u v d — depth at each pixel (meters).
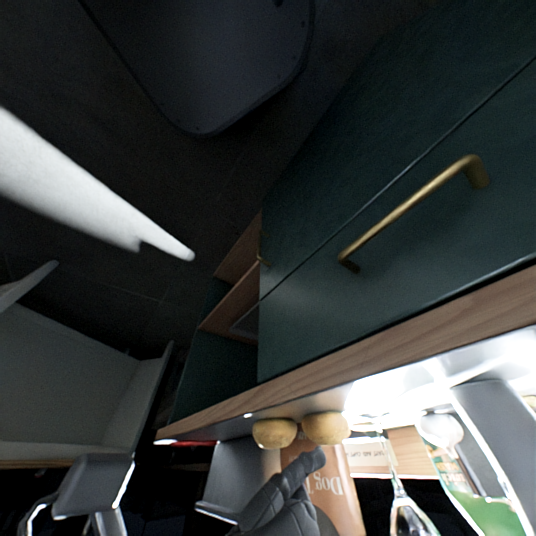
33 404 1.111
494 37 0.211
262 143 0.746
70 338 1.340
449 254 0.156
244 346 0.979
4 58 0.571
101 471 0.090
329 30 0.553
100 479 0.089
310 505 0.133
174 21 0.387
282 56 0.425
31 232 0.993
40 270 1.048
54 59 0.576
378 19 0.542
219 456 0.566
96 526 0.086
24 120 0.674
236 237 1.057
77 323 1.633
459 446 0.300
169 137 0.723
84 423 1.320
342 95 0.556
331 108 0.589
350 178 0.328
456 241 0.156
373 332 0.184
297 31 0.401
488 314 0.122
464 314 0.132
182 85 0.453
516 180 0.141
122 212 0.931
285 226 0.478
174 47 0.411
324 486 0.286
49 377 1.199
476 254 0.141
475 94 0.200
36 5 0.508
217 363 0.839
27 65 0.582
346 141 0.403
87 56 0.573
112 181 0.828
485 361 0.142
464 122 0.196
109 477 0.091
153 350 2.071
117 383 1.583
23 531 0.073
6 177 0.803
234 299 0.723
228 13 0.382
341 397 0.214
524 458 0.144
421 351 0.142
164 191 0.865
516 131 0.155
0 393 1.007
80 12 0.518
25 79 0.603
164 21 0.386
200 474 3.553
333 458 0.301
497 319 0.118
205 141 0.735
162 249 1.099
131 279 1.268
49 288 1.305
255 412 0.265
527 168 0.139
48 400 1.174
